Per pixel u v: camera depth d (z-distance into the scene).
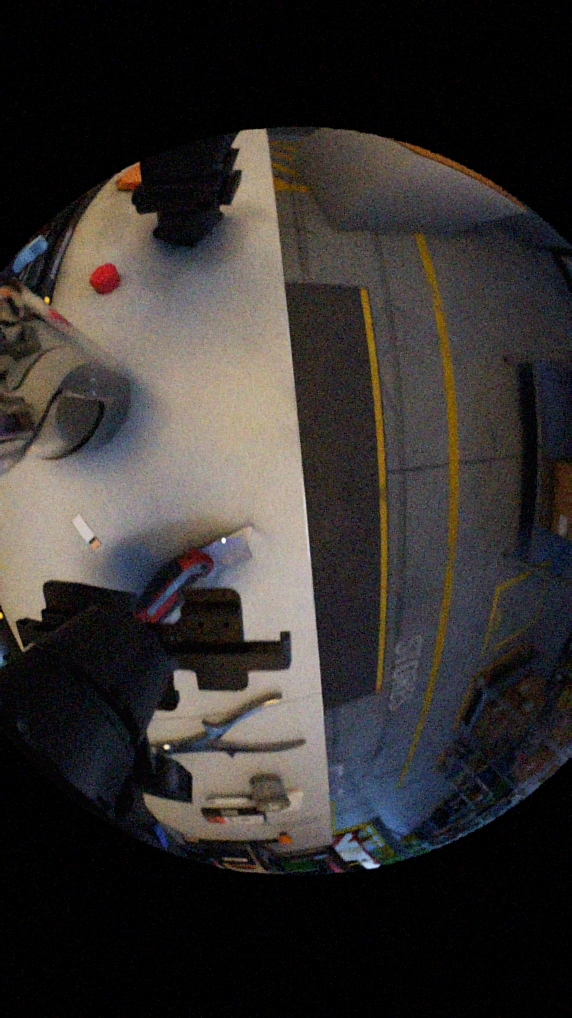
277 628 0.342
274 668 0.142
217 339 0.266
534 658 1.887
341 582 1.399
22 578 0.251
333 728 1.636
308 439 1.229
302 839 0.579
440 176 0.482
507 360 1.391
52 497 0.250
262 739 0.378
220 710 0.348
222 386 0.277
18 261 0.086
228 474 0.295
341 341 1.180
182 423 0.274
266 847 0.525
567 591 2.186
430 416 1.358
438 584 1.574
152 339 0.249
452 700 1.934
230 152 0.097
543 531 1.464
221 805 0.410
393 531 1.422
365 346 1.209
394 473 1.363
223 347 0.269
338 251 1.089
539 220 0.649
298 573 0.334
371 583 1.444
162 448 0.274
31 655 0.068
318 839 0.613
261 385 0.286
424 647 1.662
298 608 0.343
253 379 0.282
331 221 1.028
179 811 0.395
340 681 1.538
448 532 1.517
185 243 0.226
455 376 1.355
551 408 1.313
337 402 1.229
